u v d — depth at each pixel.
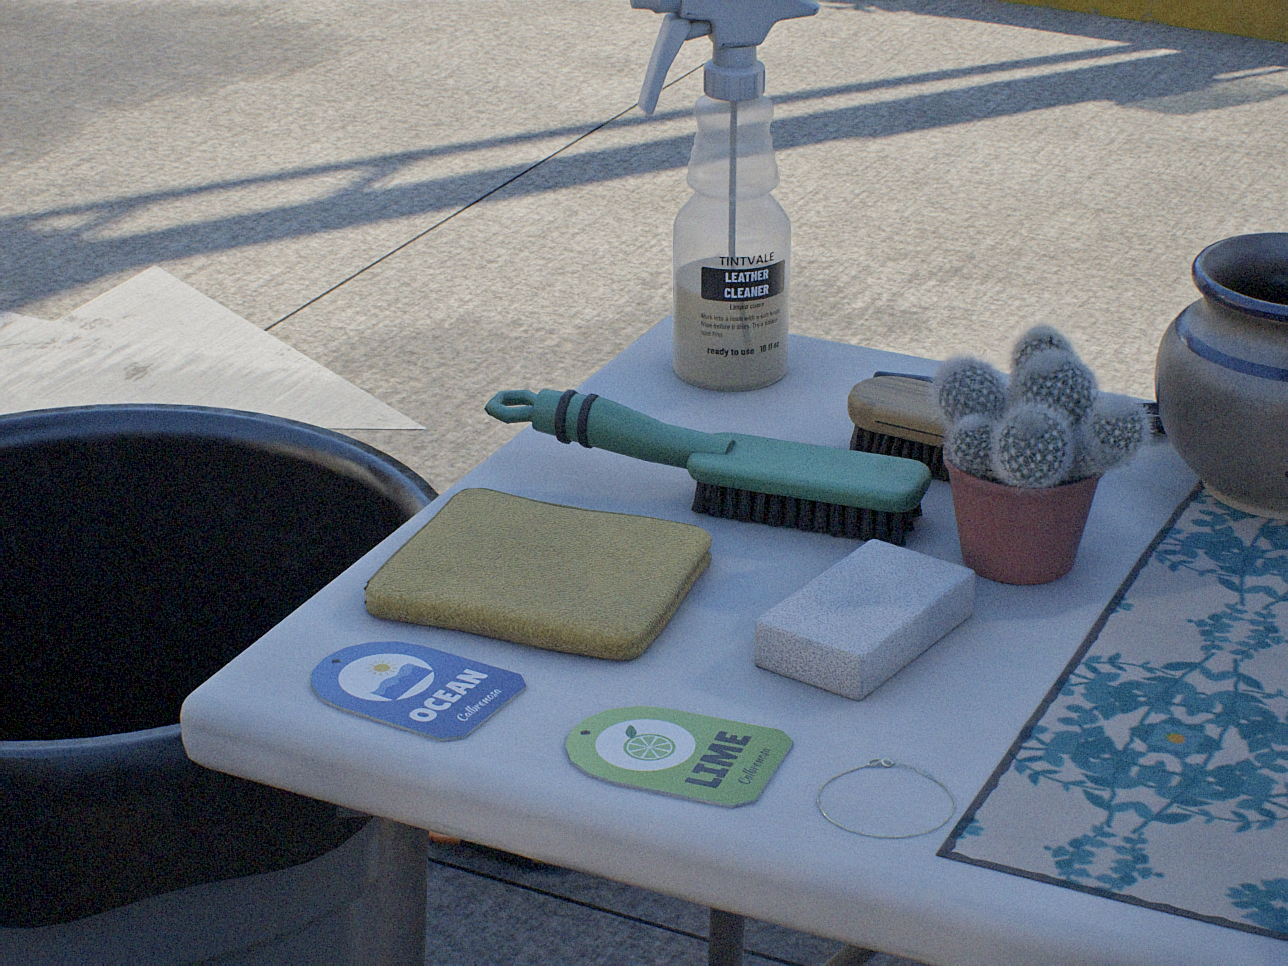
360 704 1.323
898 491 1.462
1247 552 1.467
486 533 1.451
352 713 1.318
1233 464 1.470
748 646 1.378
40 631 2.010
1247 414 1.451
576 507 1.485
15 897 1.582
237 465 1.967
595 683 1.345
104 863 1.579
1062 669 1.356
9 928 1.617
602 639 1.359
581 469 1.563
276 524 1.969
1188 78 4.623
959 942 1.180
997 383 1.440
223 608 2.010
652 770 1.269
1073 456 1.406
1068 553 1.434
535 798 1.259
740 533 1.490
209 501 1.983
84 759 1.550
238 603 2.004
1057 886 1.185
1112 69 4.664
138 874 1.587
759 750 1.284
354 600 1.422
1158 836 1.218
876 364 1.697
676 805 1.245
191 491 1.984
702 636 1.387
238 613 2.007
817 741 1.295
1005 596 1.425
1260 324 1.449
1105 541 1.481
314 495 1.941
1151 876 1.189
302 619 1.403
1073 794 1.250
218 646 2.021
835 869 1.202
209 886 1.632
